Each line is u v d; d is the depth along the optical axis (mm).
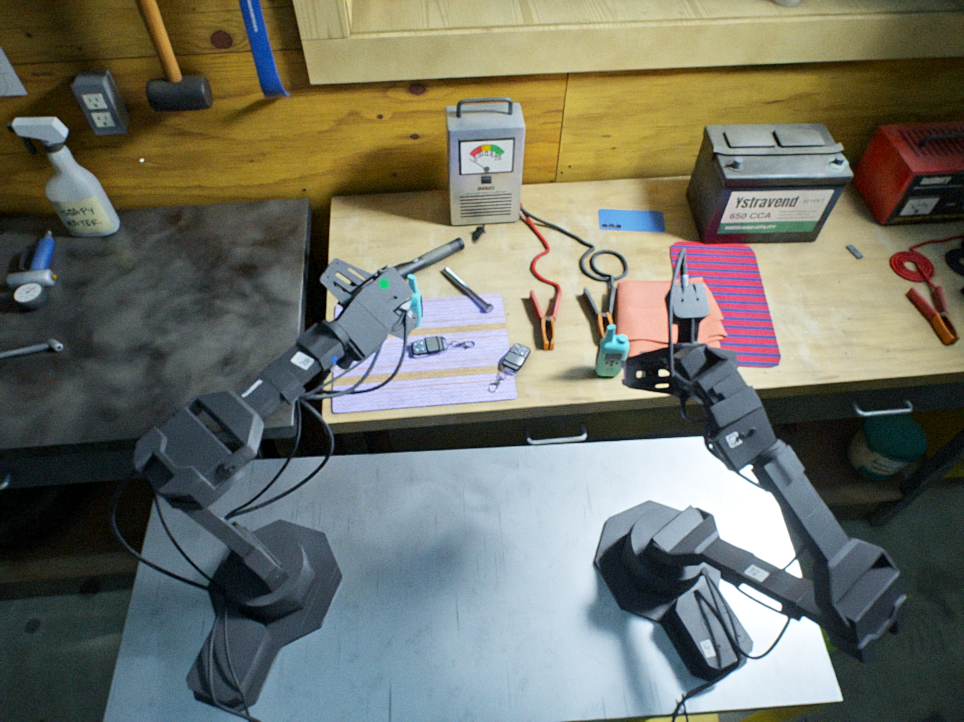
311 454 1932
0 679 1761
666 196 1559
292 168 1492
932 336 1328
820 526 766
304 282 1411
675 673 1045
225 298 1366
